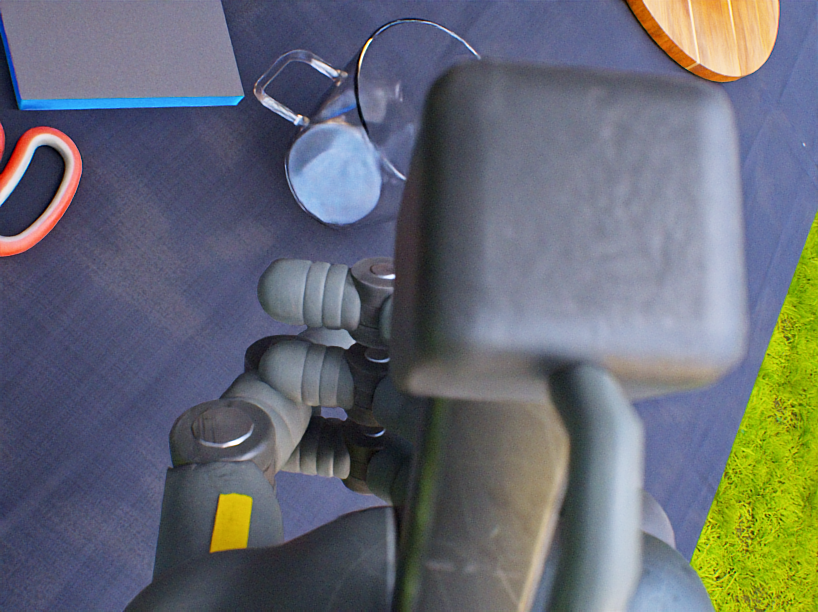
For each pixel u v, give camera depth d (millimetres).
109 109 390
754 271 727
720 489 1819
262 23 453
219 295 407
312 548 88
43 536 340
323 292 160
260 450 153
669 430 609
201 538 129
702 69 713
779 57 834
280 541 139
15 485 337
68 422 354
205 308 402
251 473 147
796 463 2038
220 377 400
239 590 89
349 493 432
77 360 360
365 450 179
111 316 373
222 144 424
